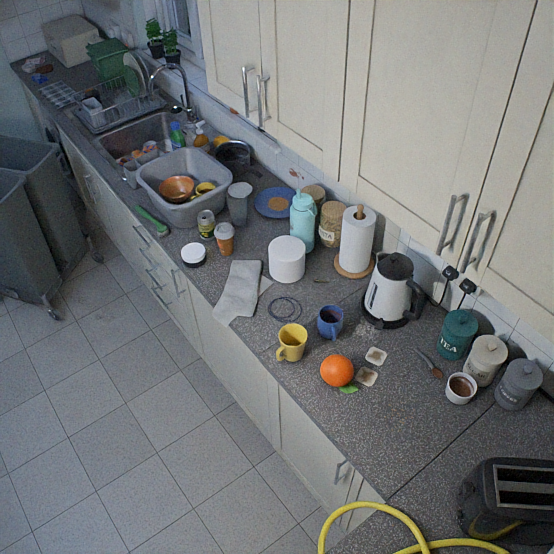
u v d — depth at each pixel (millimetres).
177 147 2279
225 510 2176
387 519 1284
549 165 829
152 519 2154
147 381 2637
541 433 1417
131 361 2723
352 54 1085
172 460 2341
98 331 2865
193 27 2530
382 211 1270
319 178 2011
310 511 2159
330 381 1503
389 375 1580
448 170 1030
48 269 2802
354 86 1132
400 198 1199
